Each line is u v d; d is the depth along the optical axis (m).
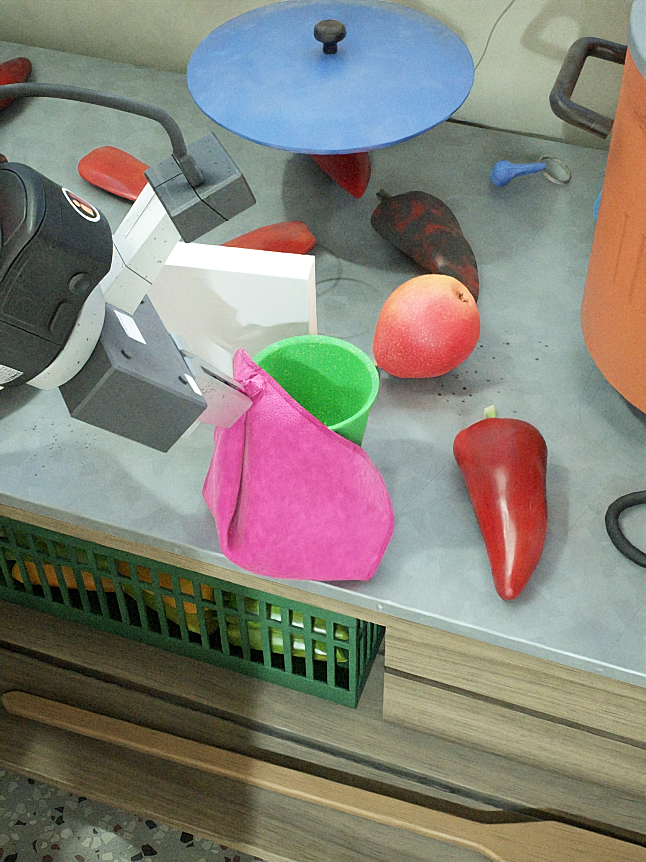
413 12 1.009
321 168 1.071
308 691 1.285
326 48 0.942
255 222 1.042
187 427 0.665
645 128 0.724
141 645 1.335
